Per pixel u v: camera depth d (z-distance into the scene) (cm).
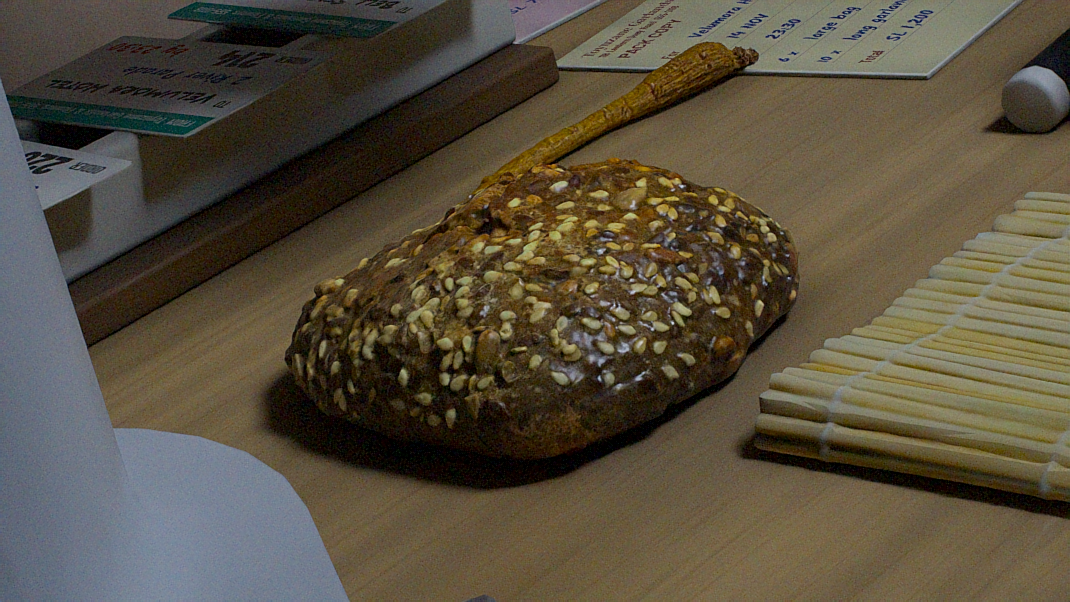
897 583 49.2
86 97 74.0
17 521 32.2
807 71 75.2
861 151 69.2
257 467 38.1
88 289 69.0
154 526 35.9
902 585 49.1
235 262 71.5
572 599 51.3
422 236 60.9
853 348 55.7
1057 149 66.4
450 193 73.0
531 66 78.5
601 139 74.3
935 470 51.8
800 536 51.5
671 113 75.0
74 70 76.7
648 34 81.2
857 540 50.9
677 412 57.6
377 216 72.6
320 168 73.6
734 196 60.4
